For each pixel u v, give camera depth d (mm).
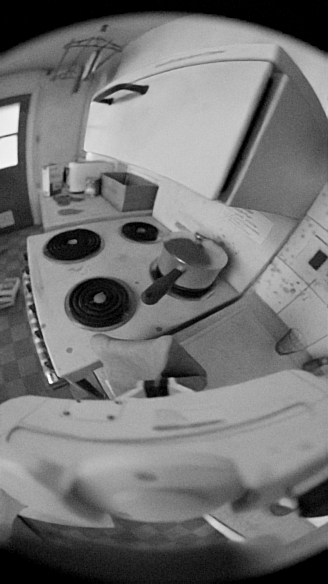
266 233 395
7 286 1151
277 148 112
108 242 565
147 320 408
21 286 1342
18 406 72
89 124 282
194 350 369
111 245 558
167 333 431
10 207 1552
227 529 255
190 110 103
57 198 707
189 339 384
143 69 83
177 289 471
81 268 464
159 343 169
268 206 203
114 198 709
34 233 1860
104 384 285
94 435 58
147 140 171
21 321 1148
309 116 69
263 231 399
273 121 78
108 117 208
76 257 474
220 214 485
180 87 86
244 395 80
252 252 453
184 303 466
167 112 122
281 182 167
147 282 485
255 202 180
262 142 101
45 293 386
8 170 1142
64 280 425
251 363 375
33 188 1553
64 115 947
